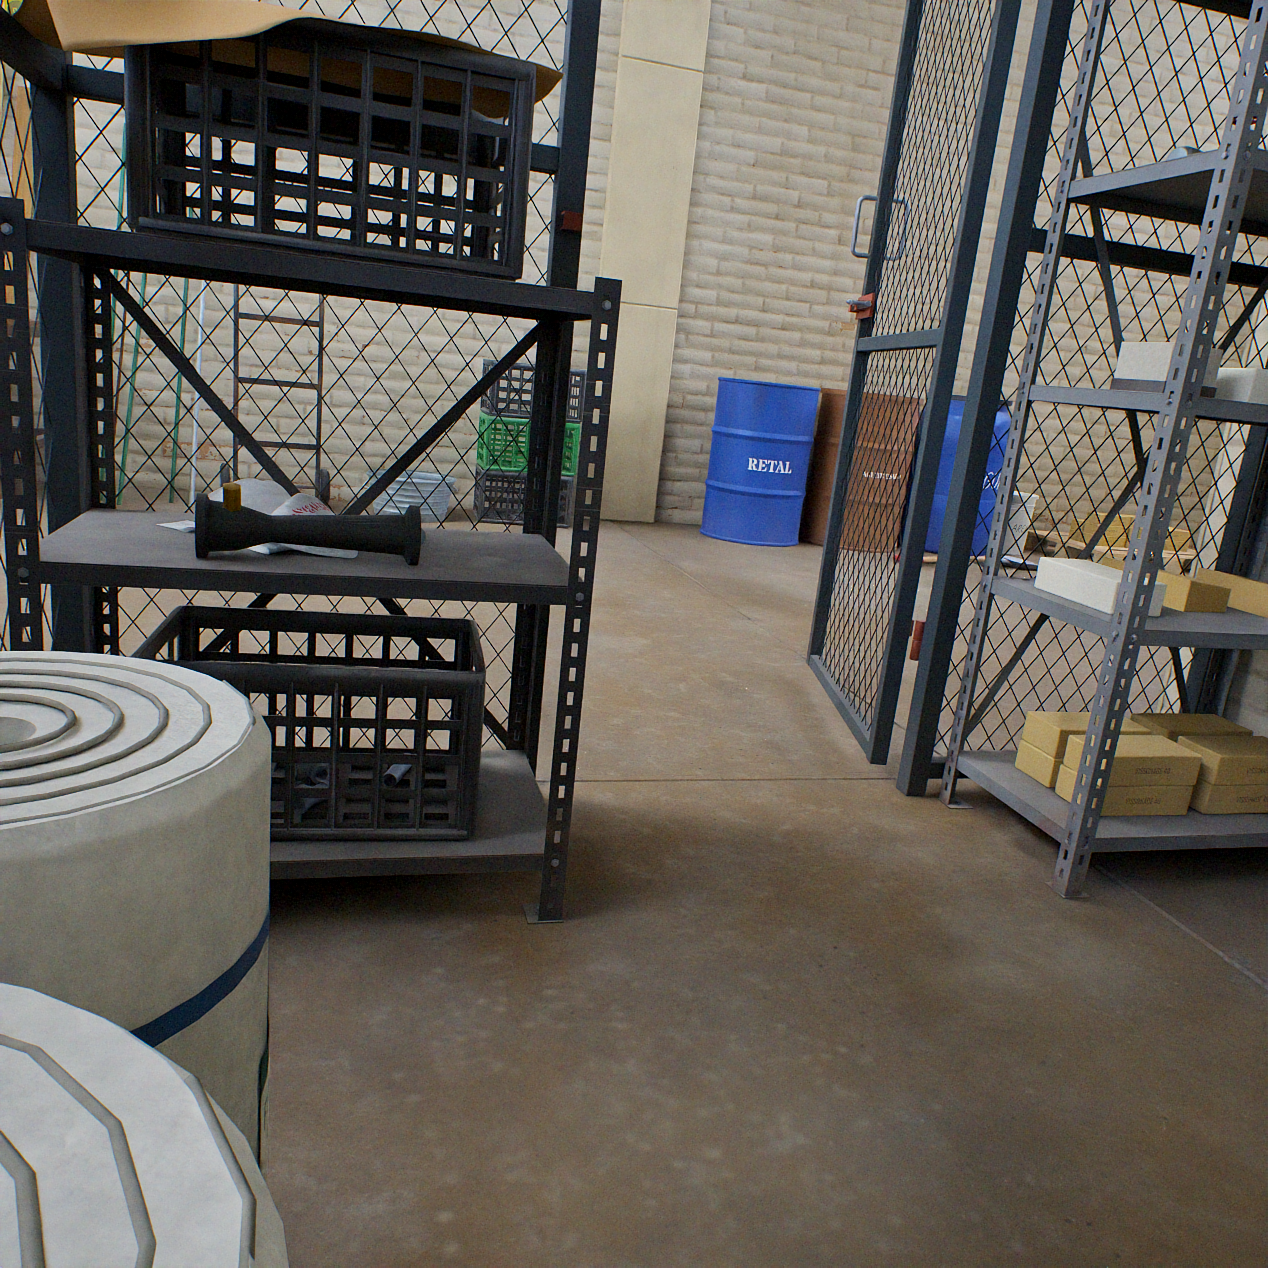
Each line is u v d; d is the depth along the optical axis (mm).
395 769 1746
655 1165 1145
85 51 1450
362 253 1339
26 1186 300
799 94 5656
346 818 1628
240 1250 288
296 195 1306
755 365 6014
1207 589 1995
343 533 1447
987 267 6230
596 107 5400
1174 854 2137
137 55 1210
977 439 2097
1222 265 1618
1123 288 6512
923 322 2328
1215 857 2144
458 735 1858
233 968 635
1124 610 1767
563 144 1738
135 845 543
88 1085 344
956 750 2237
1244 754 2039
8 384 1225
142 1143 322
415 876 1714
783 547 5663
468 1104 1207
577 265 1797
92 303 1604
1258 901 1962
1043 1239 1101
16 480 5130
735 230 5770
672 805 2108
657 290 5671
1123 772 1961
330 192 1316
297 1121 1153
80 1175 309
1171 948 1749
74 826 522
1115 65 6091
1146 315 6601
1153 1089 1371
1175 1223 1144
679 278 5685
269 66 1426
